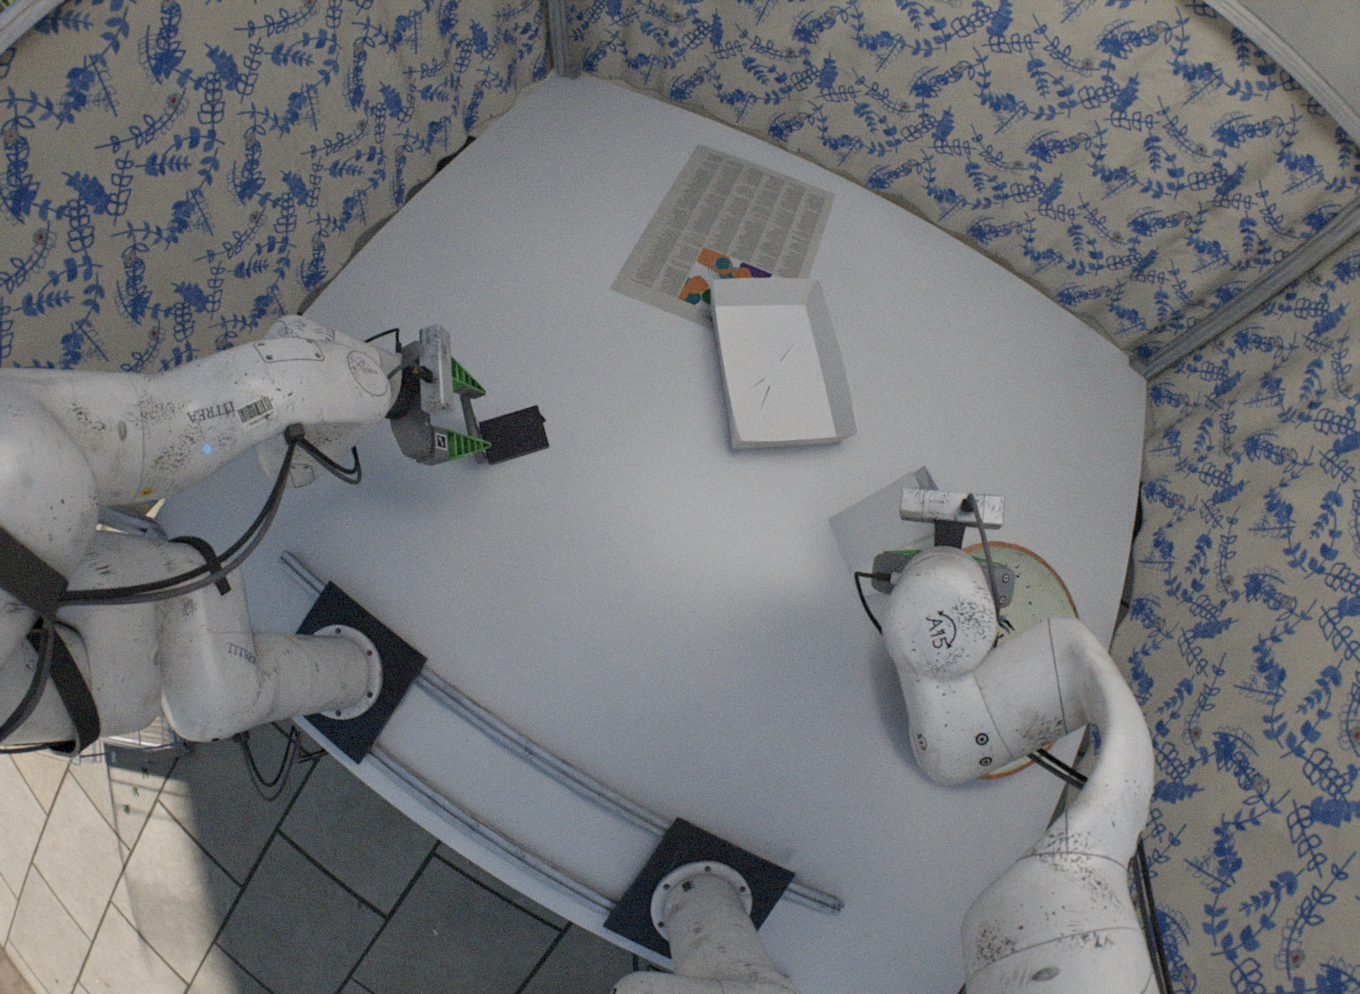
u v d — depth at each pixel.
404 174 0.922
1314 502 0.351
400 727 0.621
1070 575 0.686
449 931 1.156
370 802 1.299
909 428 0.778
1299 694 0.282
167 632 0.342
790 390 0.798
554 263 0.884
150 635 0.300
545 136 1.010
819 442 0.751
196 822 1.216
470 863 1.245
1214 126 0.437
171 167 0.504
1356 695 0.207
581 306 0.852
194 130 0.511
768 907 0.514
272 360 0.319
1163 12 0.380
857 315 0.852
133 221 0.495
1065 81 0.565
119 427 0.232
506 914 1.187
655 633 0.673
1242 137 0.409
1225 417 0.569
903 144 0.842
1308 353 0.414
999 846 0.540
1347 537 0.288
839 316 0.851
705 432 0.774
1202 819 0.320
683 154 0.989
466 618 0.678
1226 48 0.348
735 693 0.644
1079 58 0.522
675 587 0.695
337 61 0.633
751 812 0.585
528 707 0.637
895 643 0.295
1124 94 0.514
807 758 0.609
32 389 0.184
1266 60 0.312
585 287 0.866
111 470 0.227
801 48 0.802
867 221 0.934
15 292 0.383
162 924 1.043
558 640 0.669
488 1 0.802
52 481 0.158
